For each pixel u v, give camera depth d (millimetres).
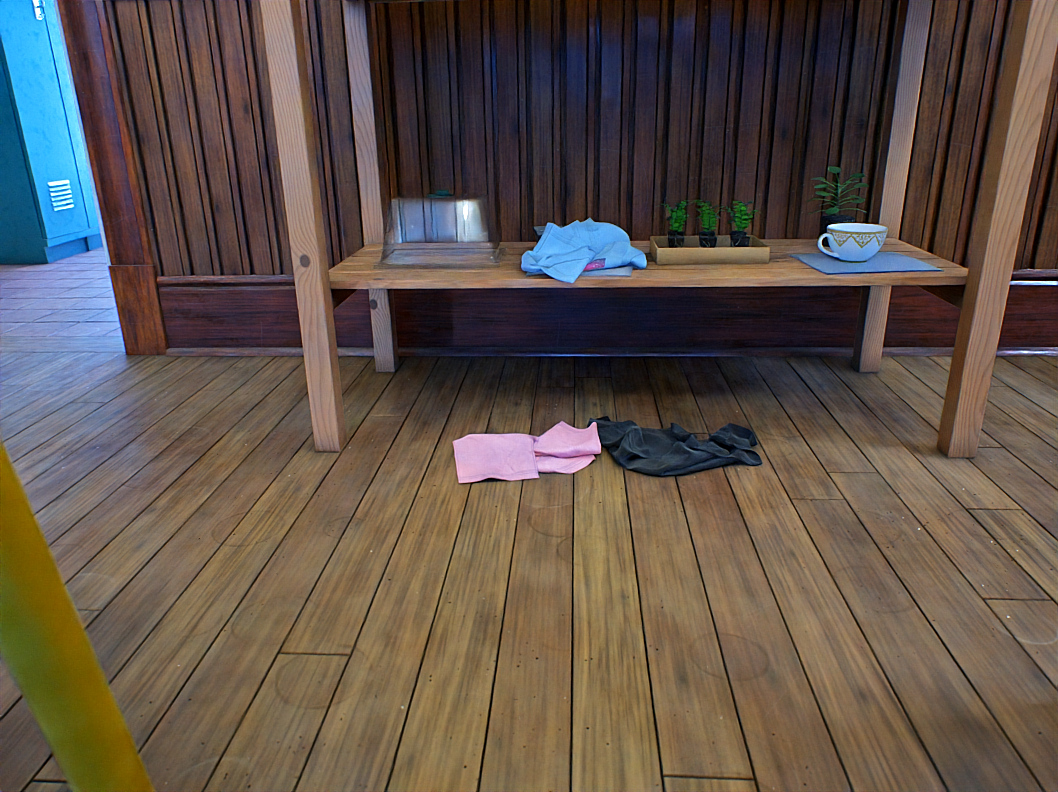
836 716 772
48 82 3231
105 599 987
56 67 3281
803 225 1778
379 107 1752
